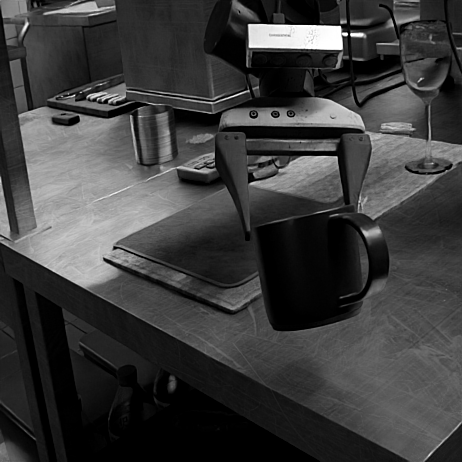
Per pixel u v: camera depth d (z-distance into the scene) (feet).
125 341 2.658
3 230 3.438
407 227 2.926
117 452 3.835
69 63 10.723
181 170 3.766
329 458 1.957
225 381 2.236
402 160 3.602
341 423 1.892
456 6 4.602
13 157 3.284
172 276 2.762
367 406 1.941
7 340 9.094
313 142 2.285
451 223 2.907
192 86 4.703
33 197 3.855
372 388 2.009
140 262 2.911
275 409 2.082
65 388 3.508
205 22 4.471
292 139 2.286
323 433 1.949
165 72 4.880
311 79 2.403
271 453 3.171
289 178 3.570
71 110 5.598
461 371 2.021
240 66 2.425
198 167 3.704
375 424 1.870
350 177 2.177
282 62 2.237
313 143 2.286
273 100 2.320
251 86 4.610
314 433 1.977
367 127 4.229
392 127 4.000
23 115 5.695
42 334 3.382
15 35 11.765
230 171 2.170
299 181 3.515
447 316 2.289
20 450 5.371
